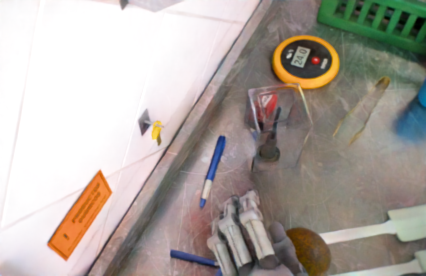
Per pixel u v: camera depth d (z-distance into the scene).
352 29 0.818
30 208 0.401
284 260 0.459
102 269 0.591
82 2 0.344
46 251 0.464
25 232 0.411
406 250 0.628
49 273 0.493
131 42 0.440
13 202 0.373
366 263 0.625
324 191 0.681
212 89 0.718
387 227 0.638
